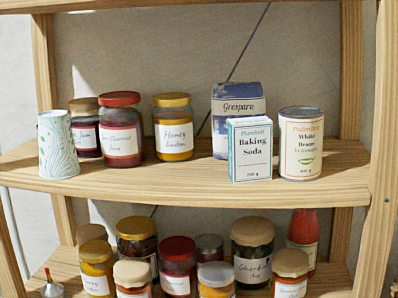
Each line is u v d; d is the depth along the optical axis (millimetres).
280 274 663
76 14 869
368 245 520
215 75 843
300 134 569
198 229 900
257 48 823
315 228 742
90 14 864
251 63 829
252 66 830
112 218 930
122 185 586
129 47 861
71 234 898
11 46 906
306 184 569
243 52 810
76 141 700
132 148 653
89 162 687
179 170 649
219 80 844
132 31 856
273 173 621
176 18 838
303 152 572
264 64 826
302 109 623
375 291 529
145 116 878
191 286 704
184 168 661
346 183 559
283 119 585
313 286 730
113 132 641
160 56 854
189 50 844
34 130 927
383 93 489
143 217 801
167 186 585
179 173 636
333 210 807
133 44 859
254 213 875
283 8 804
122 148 645
